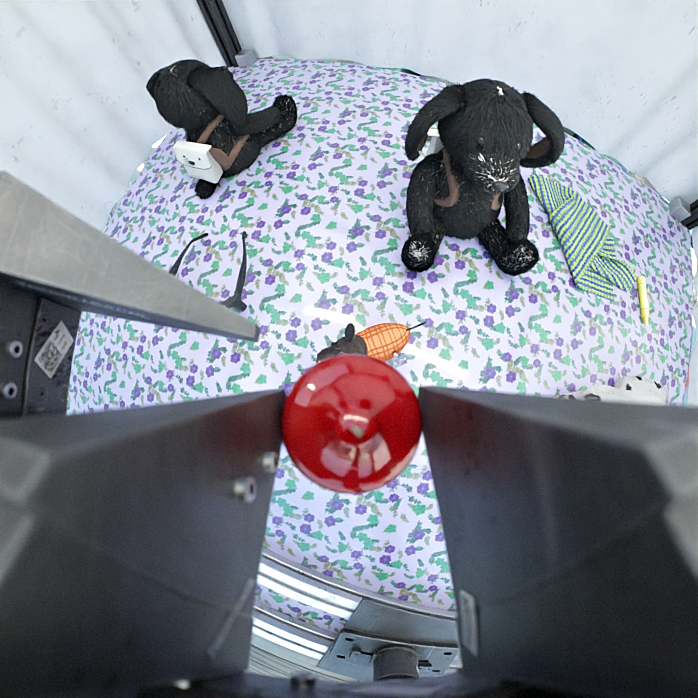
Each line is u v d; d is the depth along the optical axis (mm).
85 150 337
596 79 280
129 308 68
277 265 420
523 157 251
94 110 308
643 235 379
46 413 77
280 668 965
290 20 383
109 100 328
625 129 322
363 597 311
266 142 444
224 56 474
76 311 93
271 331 408
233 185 448
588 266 369
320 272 413
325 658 293
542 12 226
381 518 364
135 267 65
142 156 476
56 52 189
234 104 301
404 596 343
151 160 483
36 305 69
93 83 278
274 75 489
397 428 90
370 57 447
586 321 373
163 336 422
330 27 394
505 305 387
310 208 428
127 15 241
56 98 235
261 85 487
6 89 159
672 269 365
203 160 365
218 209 443
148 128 446
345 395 89
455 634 285
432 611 324
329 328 402
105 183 419
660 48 168
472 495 51
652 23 149
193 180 459
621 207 389
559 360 370
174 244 443
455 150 261
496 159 234
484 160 240
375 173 428
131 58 303
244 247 399
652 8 134
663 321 357
